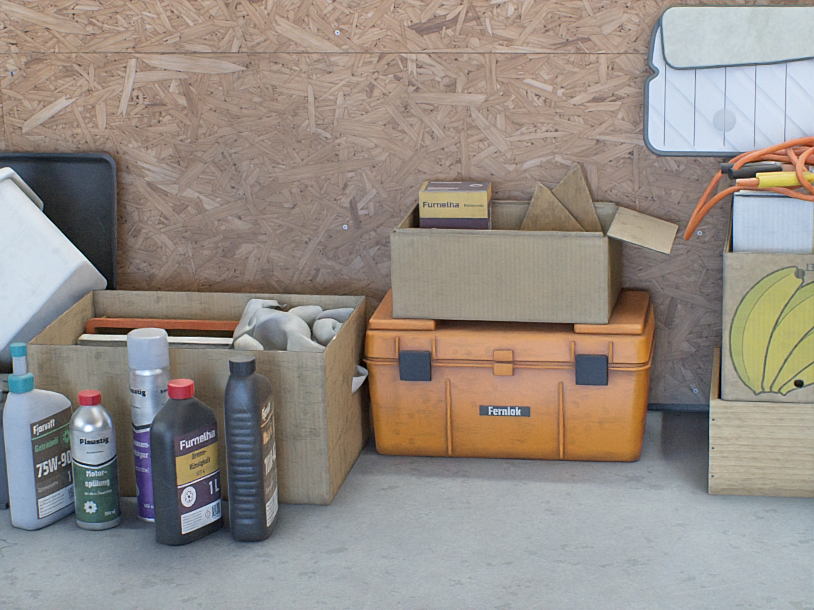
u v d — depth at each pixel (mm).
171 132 3742
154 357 3211
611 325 3420
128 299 3648
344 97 3666
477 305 3453
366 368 3588
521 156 3638
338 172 3706
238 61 3683
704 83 3502
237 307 3615
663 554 3102
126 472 3378
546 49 3578
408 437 3527
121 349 3321
